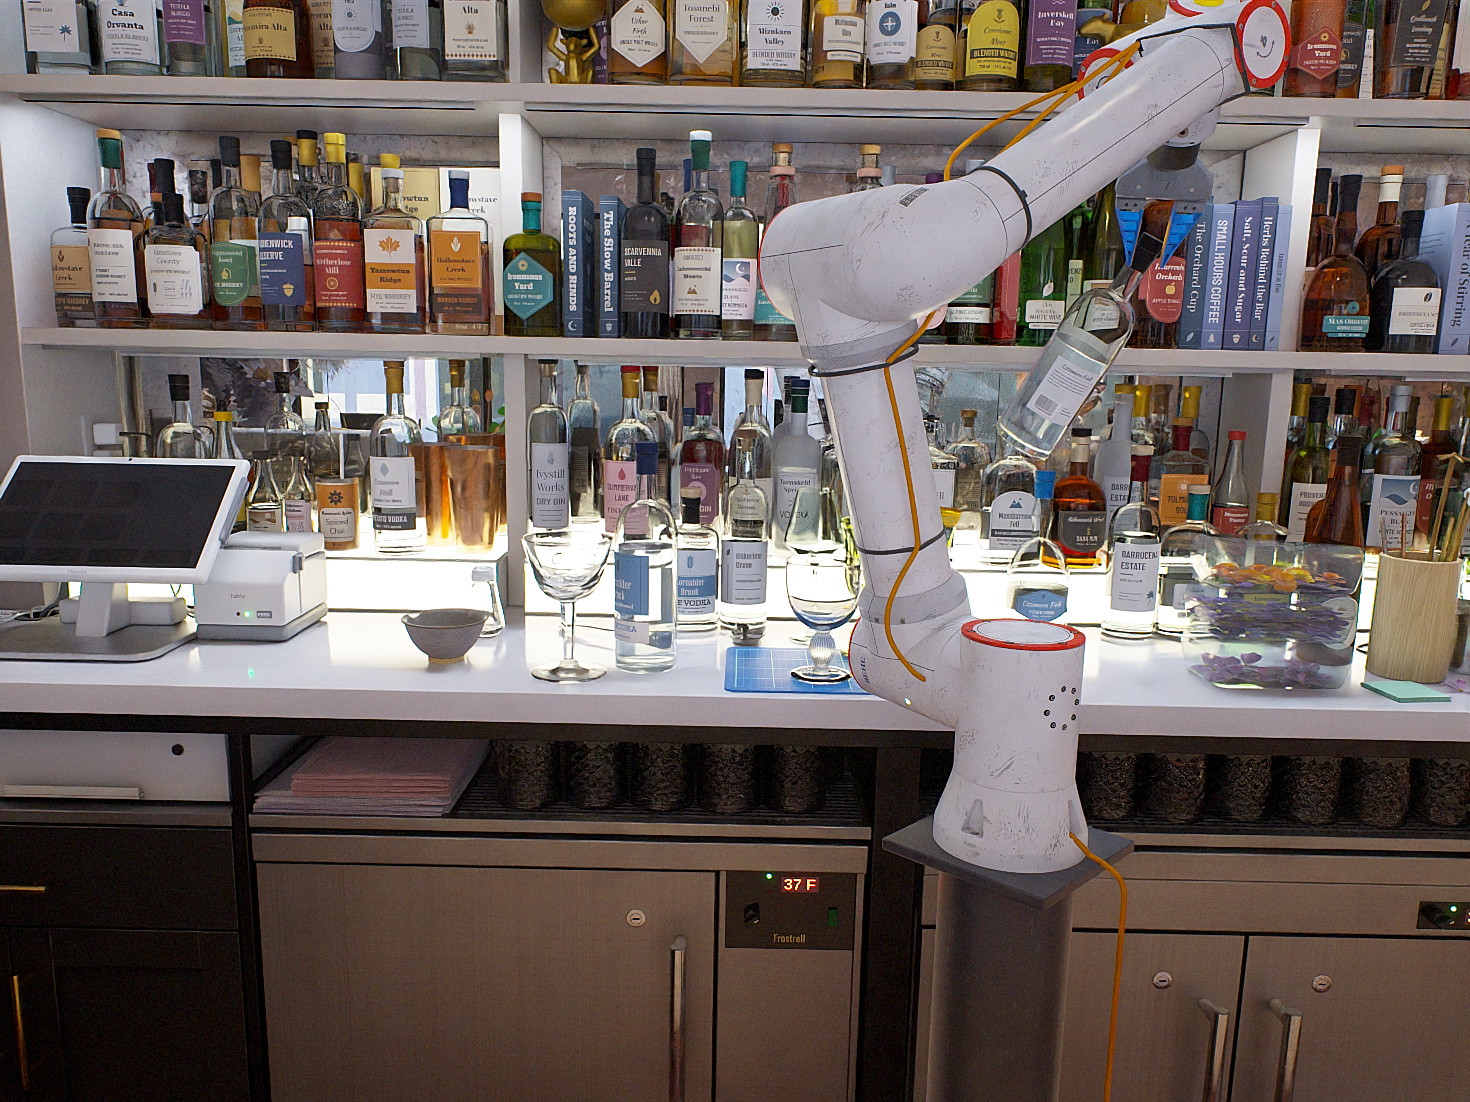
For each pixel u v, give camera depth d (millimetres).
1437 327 1766
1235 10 1029
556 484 1839
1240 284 1756
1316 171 1850
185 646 1608
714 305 1740
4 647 1531
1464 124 1685
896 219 929
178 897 1506
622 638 1506
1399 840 1479
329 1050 1547
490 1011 1534
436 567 1838
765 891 1512
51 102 1709
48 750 1499
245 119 1848
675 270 1746
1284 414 1842
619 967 1521
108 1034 1553
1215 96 1036
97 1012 1547
